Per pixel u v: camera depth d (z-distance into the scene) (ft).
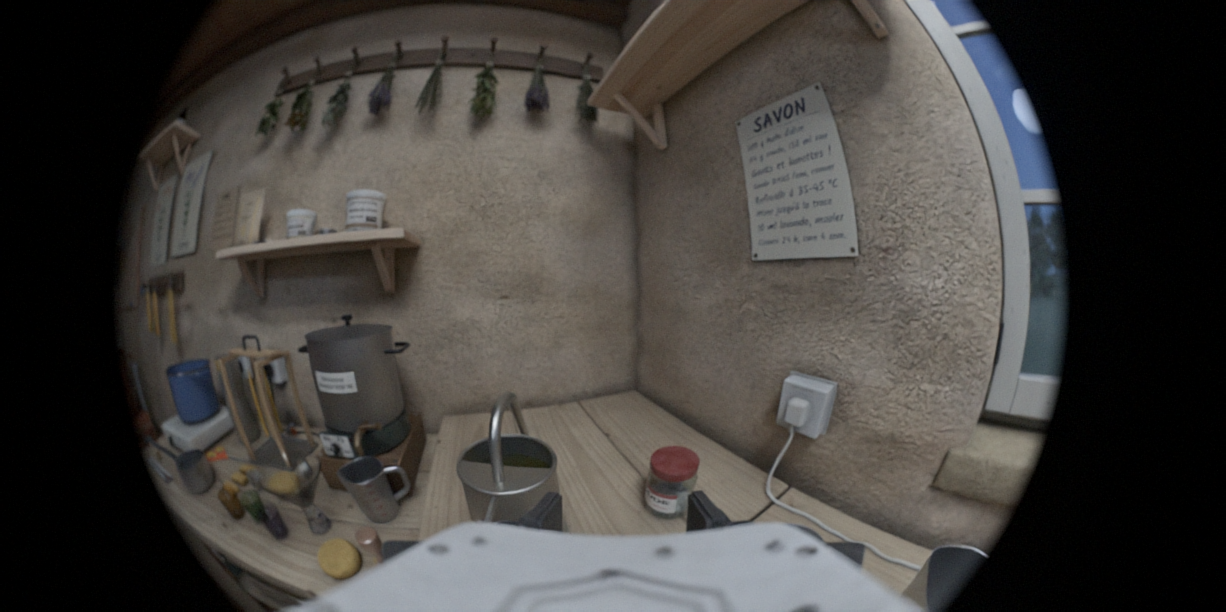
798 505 0.863
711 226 1.870
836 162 0.874
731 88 1.406
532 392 2.516
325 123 1.419
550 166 2.515
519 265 2.408
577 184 2.641
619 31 2.704
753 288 1.519
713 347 1.882
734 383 1.656
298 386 1.526
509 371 2.450
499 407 0.915
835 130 0.826
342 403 1.104
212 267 0.895
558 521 0.328
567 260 2.595
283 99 1.136
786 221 1.228
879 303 0.768
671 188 2.261
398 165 1.950
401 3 1.473
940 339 0.451
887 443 0.599
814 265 1.100
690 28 1.151
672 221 2.280
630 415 2.266
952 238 0.389
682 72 1.647
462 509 1.051
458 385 2.243
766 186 1.322
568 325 2.630
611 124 2.710
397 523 0.935
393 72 1.733
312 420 1.587
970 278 0.306
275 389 1.369
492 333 2.347
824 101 0.824
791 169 1.139
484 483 0.772
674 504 1.008
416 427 1.729
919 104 0.350
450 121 2.109
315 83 1.302
